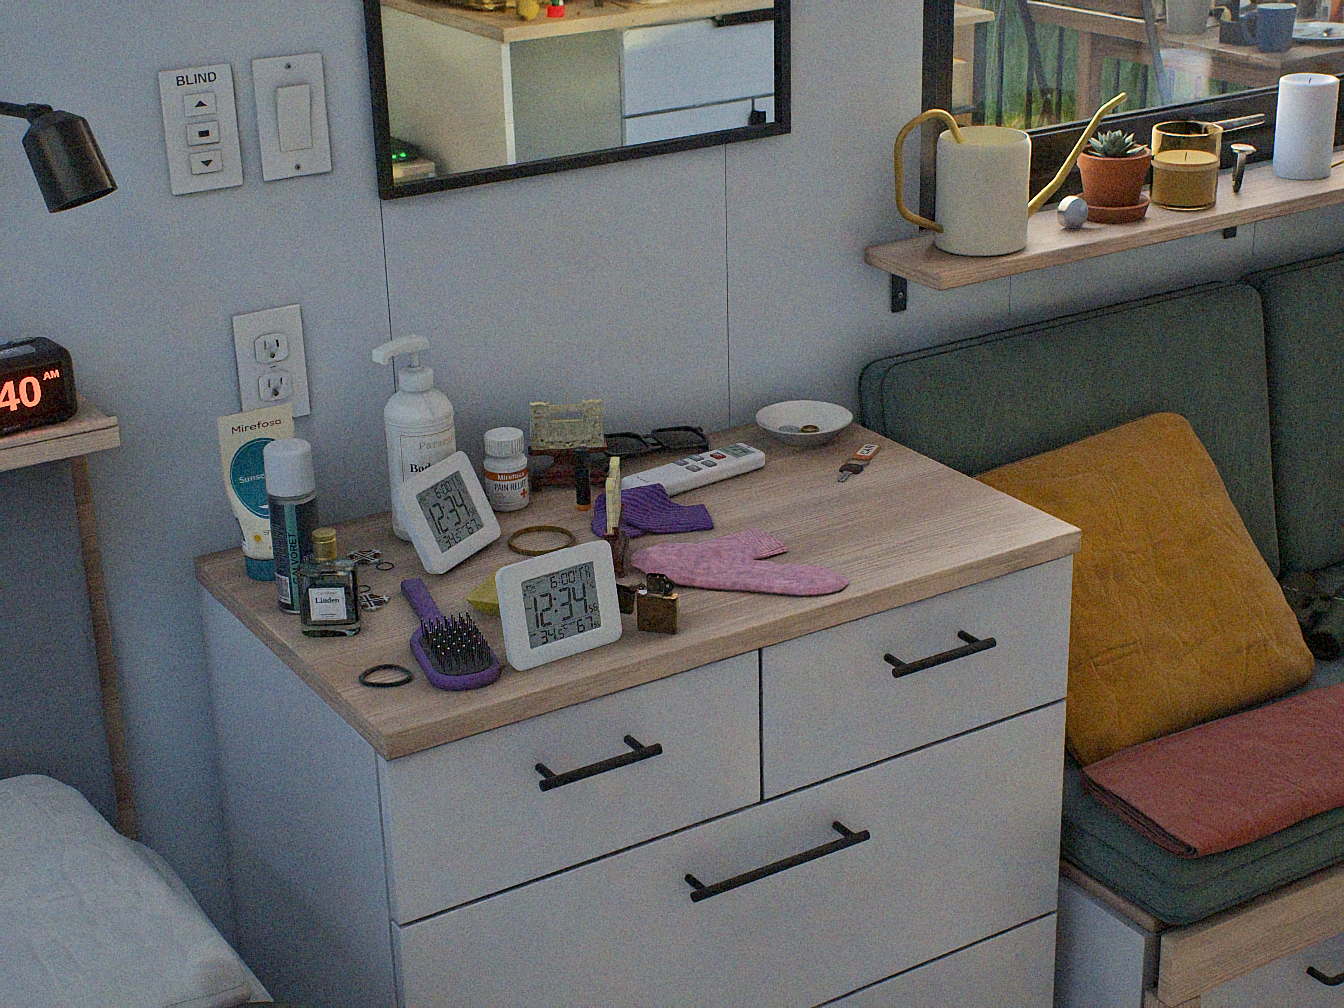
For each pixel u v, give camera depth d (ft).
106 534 6.905
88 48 6.404
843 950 7.172
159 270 6.727
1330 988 8.076
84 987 5.526
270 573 6.878
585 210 7.469
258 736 6.905
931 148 8.254
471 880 6.264
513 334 7.470
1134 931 7.567
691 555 6.858
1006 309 8.640
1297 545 9.322
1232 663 8.202
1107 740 7.937
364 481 7.338
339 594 6.436
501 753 6.180
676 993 6.832
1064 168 8.164
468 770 6.137
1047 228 8.329
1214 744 7.883
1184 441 8.573
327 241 6.995
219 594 6.929
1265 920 7.619
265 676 6.708
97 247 6.601
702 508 7.326
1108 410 8.639
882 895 7.190
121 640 7.046
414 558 7.030
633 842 6.545
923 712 7.028
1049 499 8.145
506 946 6.408
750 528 7.191
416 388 6.993
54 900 5.783
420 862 6.148
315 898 6.765
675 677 6.433
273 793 6.901
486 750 6.149
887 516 7.258
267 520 6.823
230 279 6.859
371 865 6.247
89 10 6.371
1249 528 9.141
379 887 6.229
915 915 7.305
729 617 6.557
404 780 6.032
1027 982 7.720
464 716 6.040
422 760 6.043
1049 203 8.658
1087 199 8.429
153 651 7.119
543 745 6.251
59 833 6.119
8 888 5.813
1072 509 8.126
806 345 8.162
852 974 7.230
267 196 6.839
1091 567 8.087
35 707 6.746
